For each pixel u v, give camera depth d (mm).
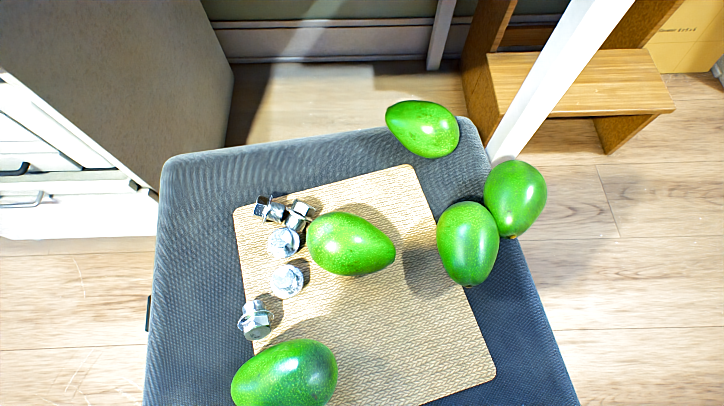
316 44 1136
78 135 520
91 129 530
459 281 357
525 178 386
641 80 870
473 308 394
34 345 823
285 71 1172
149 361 376
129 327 839
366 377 362
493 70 884
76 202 684
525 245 924
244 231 427
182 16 820
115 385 789
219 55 1034
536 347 377
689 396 783
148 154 670
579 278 889
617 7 356
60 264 901
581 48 401
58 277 888
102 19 562
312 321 384
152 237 931
